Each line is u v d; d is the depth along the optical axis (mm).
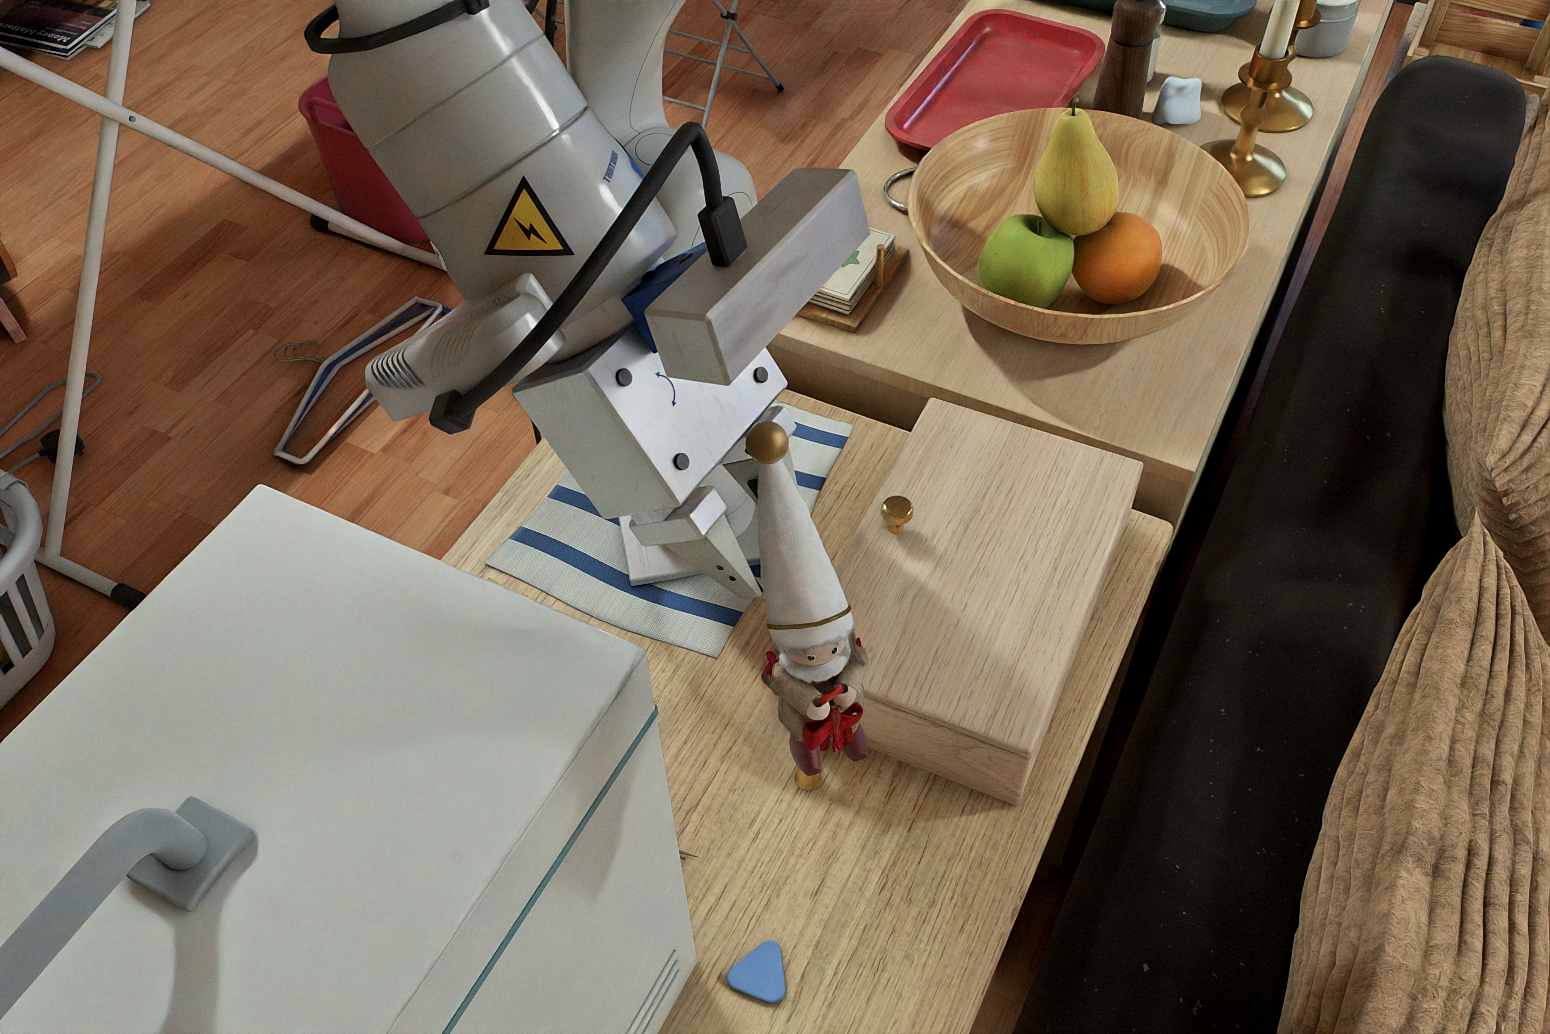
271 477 2078
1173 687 976
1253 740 920
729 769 902
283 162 2614
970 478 971
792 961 816
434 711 533
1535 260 1081
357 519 2020
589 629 558
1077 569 916
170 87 2793
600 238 428
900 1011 795
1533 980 731
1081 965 839
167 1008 458
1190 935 833
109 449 2123
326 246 2444
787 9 2950
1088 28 1422
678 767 904
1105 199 1057
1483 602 852
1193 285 1100
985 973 809
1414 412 1125
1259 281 1154
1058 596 901
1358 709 951
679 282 396
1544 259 1078
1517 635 841
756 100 2723
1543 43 1810
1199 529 1978
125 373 2236
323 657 551
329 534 594
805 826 874
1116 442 1035
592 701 535
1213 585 1031
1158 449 1029
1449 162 1340
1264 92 1184
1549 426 952
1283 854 868
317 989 462
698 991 805
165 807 508
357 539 591
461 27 401
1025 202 1192
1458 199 1300
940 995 801
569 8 715
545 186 419
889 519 921
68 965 469
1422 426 1120
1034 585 908
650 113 809
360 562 583
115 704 538
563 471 1080
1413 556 1099
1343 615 987
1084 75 1325
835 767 902
